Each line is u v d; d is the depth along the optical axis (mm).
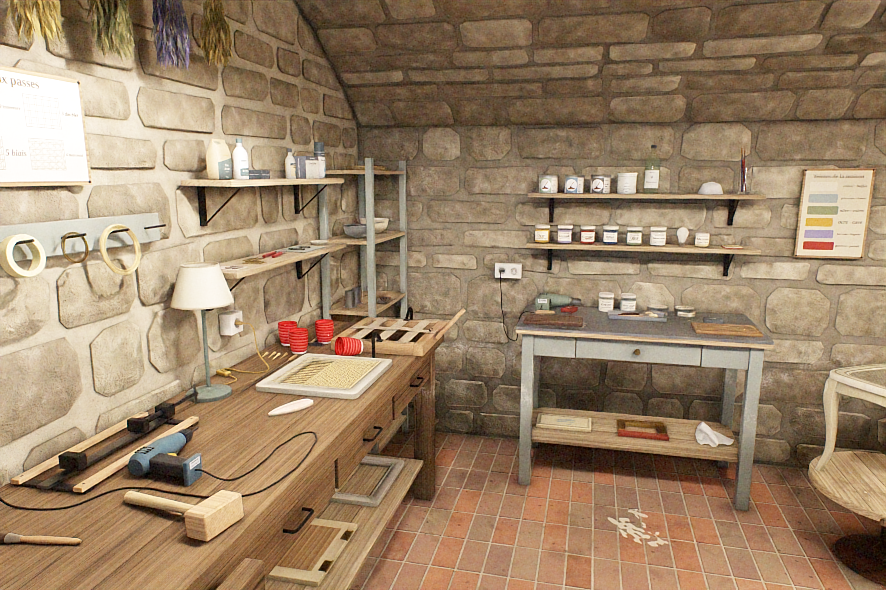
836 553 2787
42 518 1424
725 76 3080
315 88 3245
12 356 1608
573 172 3574
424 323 3040
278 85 2850
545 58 3113
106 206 1882
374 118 3706
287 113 2966
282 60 2862
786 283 3442
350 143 3701
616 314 3470
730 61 2988
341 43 3190
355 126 3801
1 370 1577
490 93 3396
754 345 2949
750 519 3064
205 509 1339
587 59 3085
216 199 2417
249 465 1676
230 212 2512
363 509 2710
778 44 2858
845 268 3347
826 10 2675
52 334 1733
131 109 1983
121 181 1955
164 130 2136
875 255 3310
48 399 1716
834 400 2702
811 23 2734
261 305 2813
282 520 1627
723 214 3437
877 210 3263
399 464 3078
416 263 3887
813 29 2774
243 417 2003
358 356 2671
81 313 1807
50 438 1744
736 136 3346
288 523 1661
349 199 3713
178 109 2177
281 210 2952
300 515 1730
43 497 1516
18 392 1624
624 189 3371
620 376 3728
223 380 2360
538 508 3147
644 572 2653
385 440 3650
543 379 3841
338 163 3542
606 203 3562
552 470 3557
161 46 1918
